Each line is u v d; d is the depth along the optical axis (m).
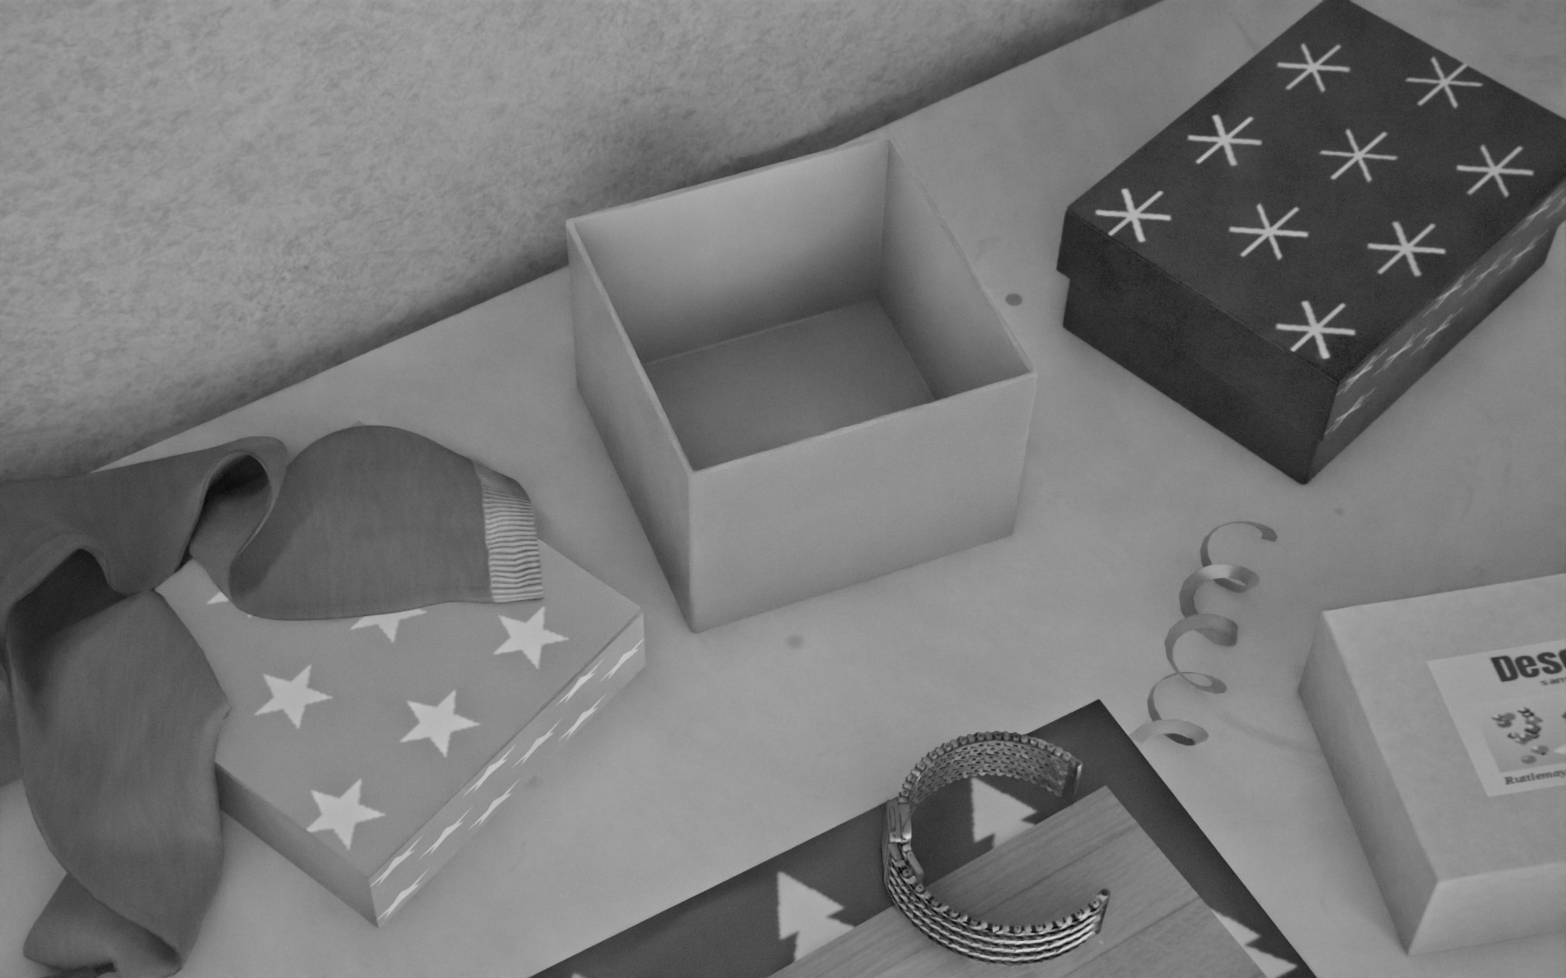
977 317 0.862
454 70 0.901
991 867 0.811
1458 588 0.884
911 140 1.017
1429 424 0.929
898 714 0.848
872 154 0.899
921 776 0.808
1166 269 0.889
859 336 0.948
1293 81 0.948
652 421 0.828
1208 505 0.905
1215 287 0.884
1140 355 0.932
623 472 0.898
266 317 0.934
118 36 0.811
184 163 0.862
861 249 0.935
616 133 0.970
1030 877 0.809
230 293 0.915
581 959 0.791
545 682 0.815
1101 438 0.923
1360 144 0.928
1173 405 0.933
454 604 0.834
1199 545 0.894
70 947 0.783
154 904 0.788
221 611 0.831
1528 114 0.939
